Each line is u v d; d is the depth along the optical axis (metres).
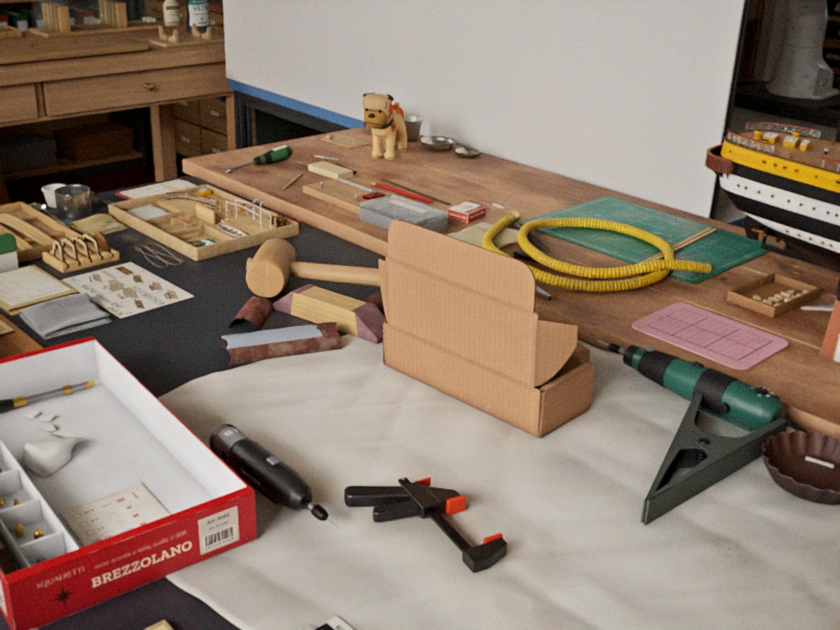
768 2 4.271
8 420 1.131
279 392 1.220
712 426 1.183
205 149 4.393
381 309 1.459
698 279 1.557
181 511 0.896
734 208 2.036
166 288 1.502
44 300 1.444
